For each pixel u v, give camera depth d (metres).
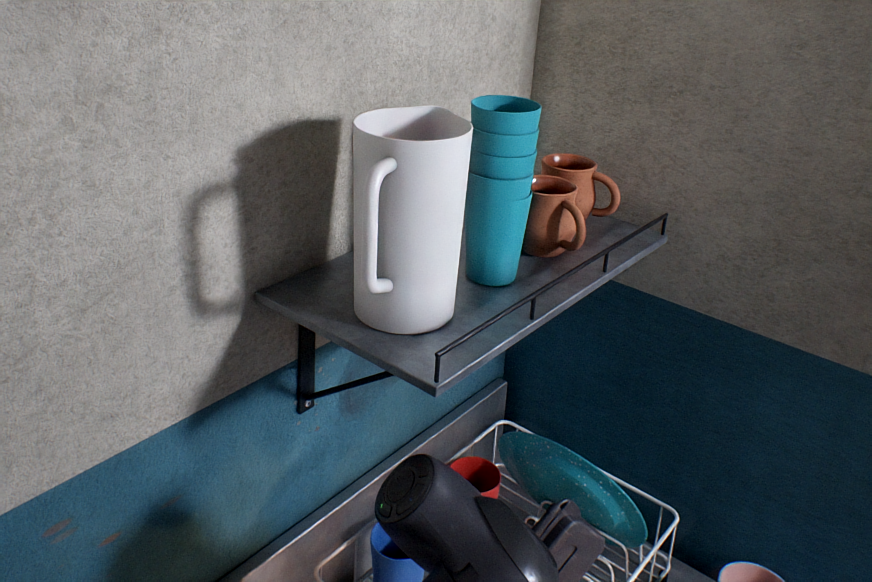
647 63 1.152
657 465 1.299
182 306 0.857
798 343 1.108
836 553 1.144
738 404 1.185
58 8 0.677
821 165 1.036
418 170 0.785
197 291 0.867
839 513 1.127
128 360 0.823
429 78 1.078
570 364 1.363
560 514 0.869
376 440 1.203
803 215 1.064
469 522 0.714
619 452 1.340
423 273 0.829
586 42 1.206
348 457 1.160
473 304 0.924
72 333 0.766
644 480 1.321
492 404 1.411
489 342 0.849
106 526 0.857
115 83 0.733
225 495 0.984
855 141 1.005
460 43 1.111
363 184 0.815
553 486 1.244
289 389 1.023
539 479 1.260
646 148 1.183
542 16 1.244
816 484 1.138
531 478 1.274
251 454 1.000
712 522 1.258
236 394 0.953
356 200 0.836
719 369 1.191
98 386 0.804
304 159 0.937
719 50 1.084
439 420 1.322
